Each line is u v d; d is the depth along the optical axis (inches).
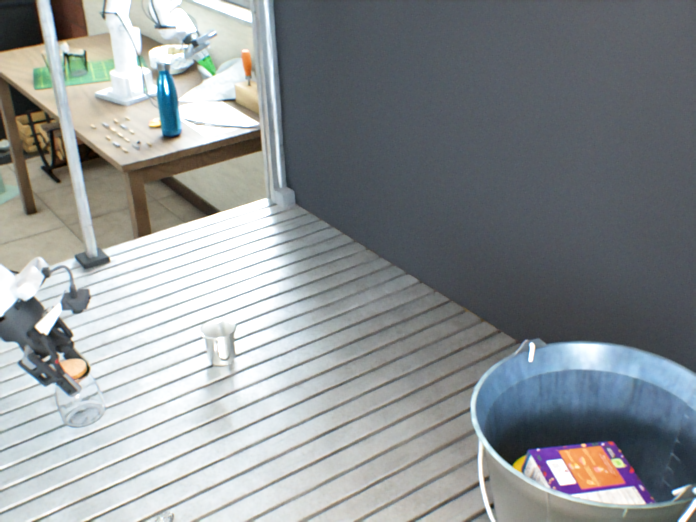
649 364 48.59
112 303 73.47
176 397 62.36
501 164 62.19
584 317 60.00
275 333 68.71
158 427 59.38
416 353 65.71
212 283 75.73
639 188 52.86
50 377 51.41
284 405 60.93
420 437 57.55
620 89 51.81
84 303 51.19
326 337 68.50
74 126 123.78
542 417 50.61
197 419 59.96
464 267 69.28
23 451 57.76
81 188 76.53
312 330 68.89
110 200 174.45
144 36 164.50
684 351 53.79
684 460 47.40
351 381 63.02
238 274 76.92
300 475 54.87
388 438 57.57
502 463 41.48
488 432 46.96
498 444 48.62
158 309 72.41
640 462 50.14
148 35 164.92
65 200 175.21
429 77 65.78
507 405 48.88
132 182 113.79
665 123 49.96
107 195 176.56
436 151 67.76
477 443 56.84
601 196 55.50
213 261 79.11
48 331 52.14
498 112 60.85
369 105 73.22
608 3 50.68
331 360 65.33
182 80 140.34
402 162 71.83
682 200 50.59
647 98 50.45
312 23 76.53
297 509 52.37
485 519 51.15
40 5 68.90
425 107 67.24
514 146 60.56
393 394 61.56
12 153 164.06
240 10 135.76
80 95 135.64
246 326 69.72
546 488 39.96
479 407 45.87
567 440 51.41
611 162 54.02
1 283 50.09
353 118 75.76
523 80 58.00
